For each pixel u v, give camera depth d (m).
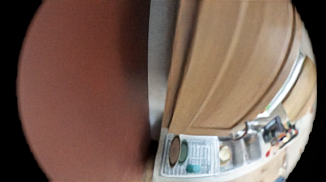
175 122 0.266
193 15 0.108
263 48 0.093
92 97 0.149
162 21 0.371
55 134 0.051
